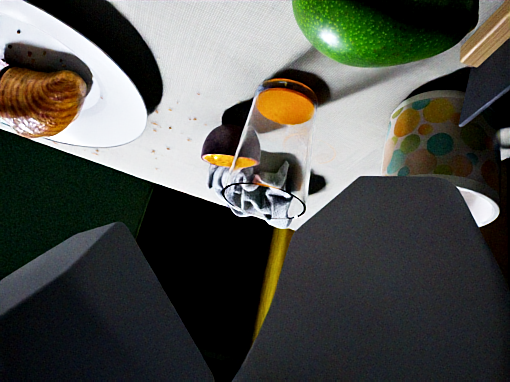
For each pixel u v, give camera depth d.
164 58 0.401
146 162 0.615
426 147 0.332
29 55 0.423
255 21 0.337
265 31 0.344
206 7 0.335
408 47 0.242
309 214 0.657
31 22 0.375
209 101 0.447
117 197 1.107
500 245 1.172
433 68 0.341
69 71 0.426
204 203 2.569
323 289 0.052
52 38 0.397
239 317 2.241
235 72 0.397
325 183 0.555
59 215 1.045
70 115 0.451
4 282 0.089
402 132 0.353
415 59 0.256
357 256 0.058
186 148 0.551
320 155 0.496
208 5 0.333
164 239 2.893
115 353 0.091
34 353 0.077
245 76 0.399
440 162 0.322
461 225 0.060
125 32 0.380
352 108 0.407
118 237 0.104
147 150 0.580
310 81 0.386
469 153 0.323
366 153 0.471
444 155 0.324
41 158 1.050
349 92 0.388
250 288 2.303
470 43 0.301
